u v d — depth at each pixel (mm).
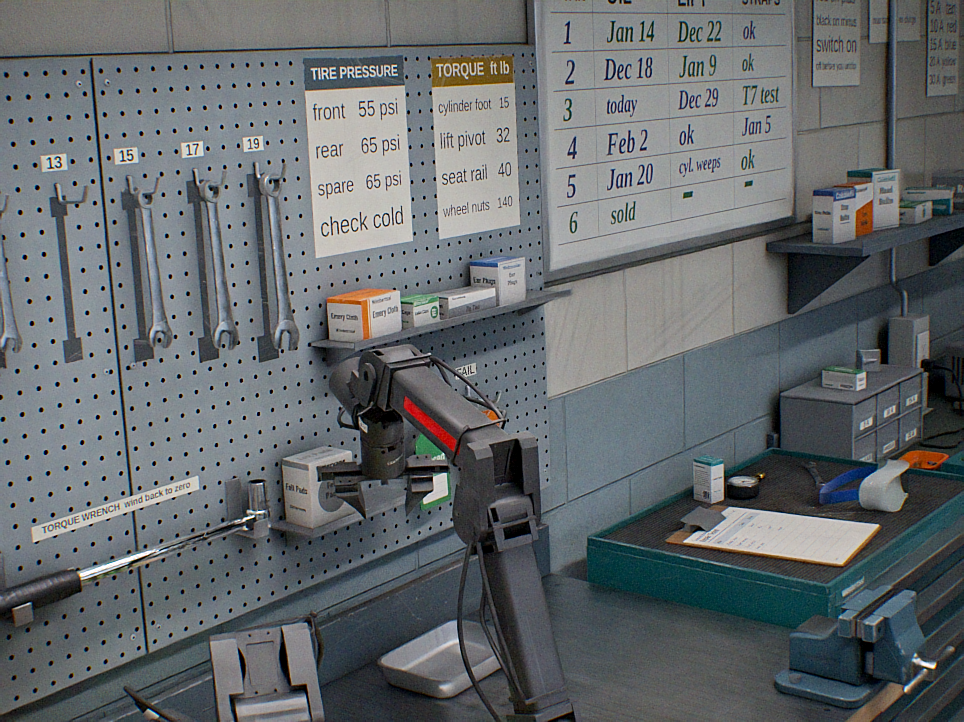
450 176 2165
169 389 1786
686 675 2047
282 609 2013
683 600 2378
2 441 1606
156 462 1781
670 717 1918
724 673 2048
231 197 1835
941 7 3636
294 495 1929
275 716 1165
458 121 2167
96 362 1696
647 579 2418
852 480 2722
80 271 1666
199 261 1803
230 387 1864
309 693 1185
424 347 2157
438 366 1744
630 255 2584
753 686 2001
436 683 1993
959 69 3779
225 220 1831
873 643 1925
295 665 1201
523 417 2369
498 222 2266
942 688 2580
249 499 1879
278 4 1899
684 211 2721
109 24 1694
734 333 2952
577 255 2461
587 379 2550
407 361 1734
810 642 1984
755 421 3061
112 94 1677
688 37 2674
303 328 1957
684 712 1931
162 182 1747
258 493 1871
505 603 1588
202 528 1850
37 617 1665
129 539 1759
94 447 1706
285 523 1946
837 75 3204
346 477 1860
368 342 1937
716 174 2802
